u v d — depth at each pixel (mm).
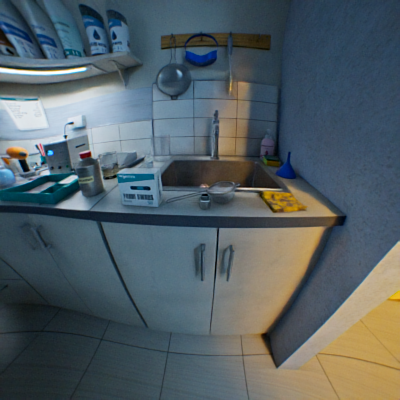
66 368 625
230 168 824
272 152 825
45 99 793
